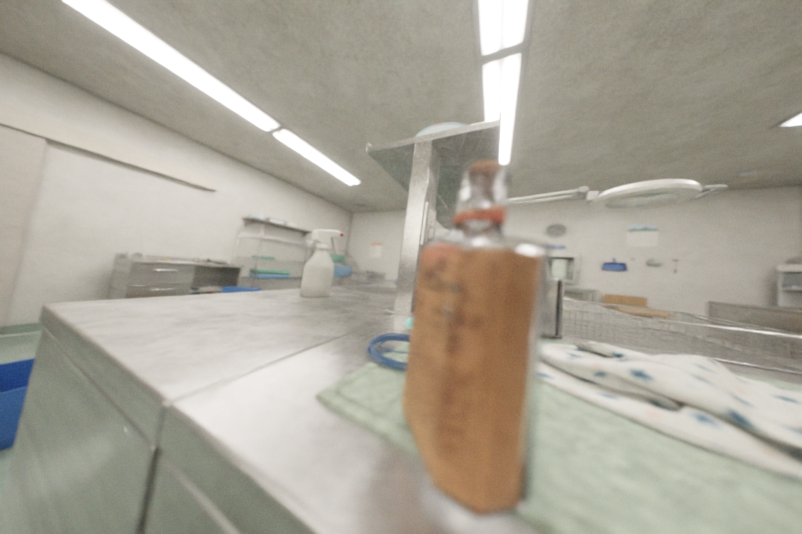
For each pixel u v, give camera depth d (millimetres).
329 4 1069
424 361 102
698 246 2679
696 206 2727
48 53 1466
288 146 2416
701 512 81
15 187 1537
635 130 1763
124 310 298
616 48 1167
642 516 78
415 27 1140
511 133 1899
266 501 80
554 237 3339
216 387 139
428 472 83
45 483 197
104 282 1965
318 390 145
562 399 151
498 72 1334
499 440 74
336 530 69
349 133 2094
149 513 114
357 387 146
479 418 74
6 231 1523
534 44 1178
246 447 97
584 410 140
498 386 74
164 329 237
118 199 1993
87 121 1809
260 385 145
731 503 85
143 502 120
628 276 2922
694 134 1757
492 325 76
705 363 188
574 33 1112
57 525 171
